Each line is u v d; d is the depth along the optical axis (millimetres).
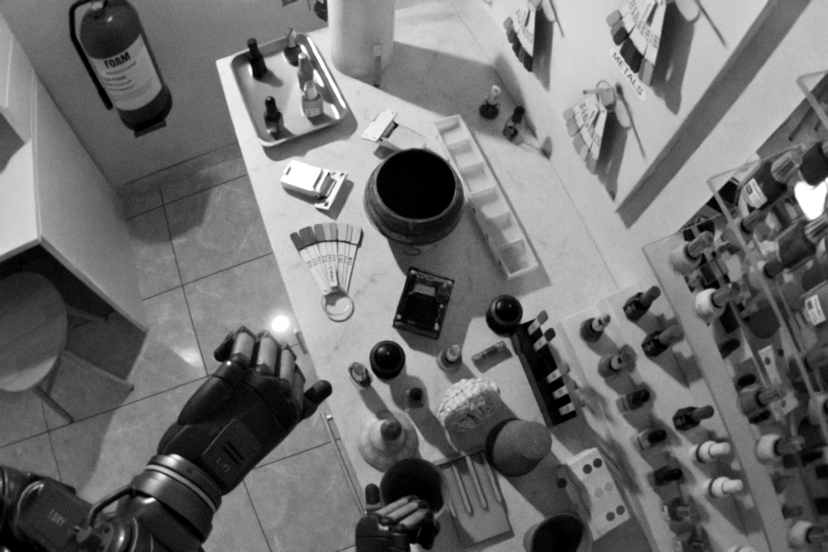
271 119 950
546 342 768
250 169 925
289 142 948
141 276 1758
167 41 1339
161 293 1744
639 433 748
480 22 1013
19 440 1522
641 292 777
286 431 421
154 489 332
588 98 731
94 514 305
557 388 794
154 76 1263
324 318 844
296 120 963
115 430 1575
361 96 990
